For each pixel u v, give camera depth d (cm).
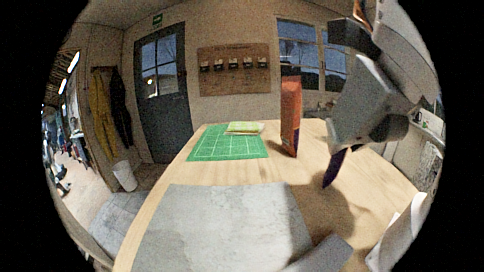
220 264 8.6
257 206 17.3
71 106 108.9
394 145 88.4
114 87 105.1
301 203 16.9
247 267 8.3
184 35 114.4
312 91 148.4
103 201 75.5
